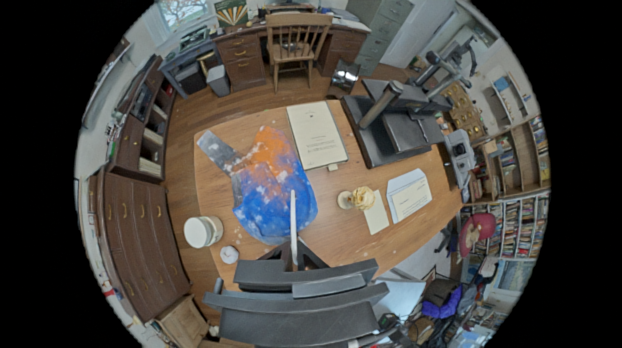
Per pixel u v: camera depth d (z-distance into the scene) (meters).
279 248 0.103
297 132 0.379
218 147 0.363
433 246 1.278
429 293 1.050
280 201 0.338
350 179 0.406
